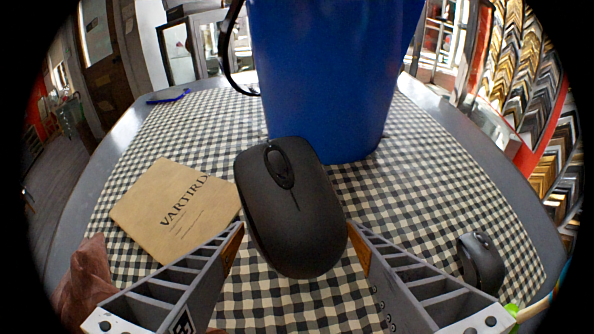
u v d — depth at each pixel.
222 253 0.088
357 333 0.160
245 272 0.208
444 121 0.441
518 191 0.271
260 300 0.187
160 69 1.471
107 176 0.319
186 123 0.438
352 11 0.168
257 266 0.214
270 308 0.181
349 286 0.196
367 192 0.286
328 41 0.194
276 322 0.171
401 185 0.293
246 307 0.181
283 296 0.190
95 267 0.161
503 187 0.282
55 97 2.091
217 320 0.168
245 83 0.597
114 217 0.244
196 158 0.346
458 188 0.285
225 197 0.278
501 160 0.338
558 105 0.547
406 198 0.276
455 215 0.249
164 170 0.318
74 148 2.063
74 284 0.128
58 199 1.302
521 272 0.162
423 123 0.425
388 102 0.282
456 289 0.055
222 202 0.272
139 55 1.219
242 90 0.345
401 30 0.199
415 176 0.306
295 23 0.187
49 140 2.480
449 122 0.439
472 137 0.396
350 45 0.196
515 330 0.098
